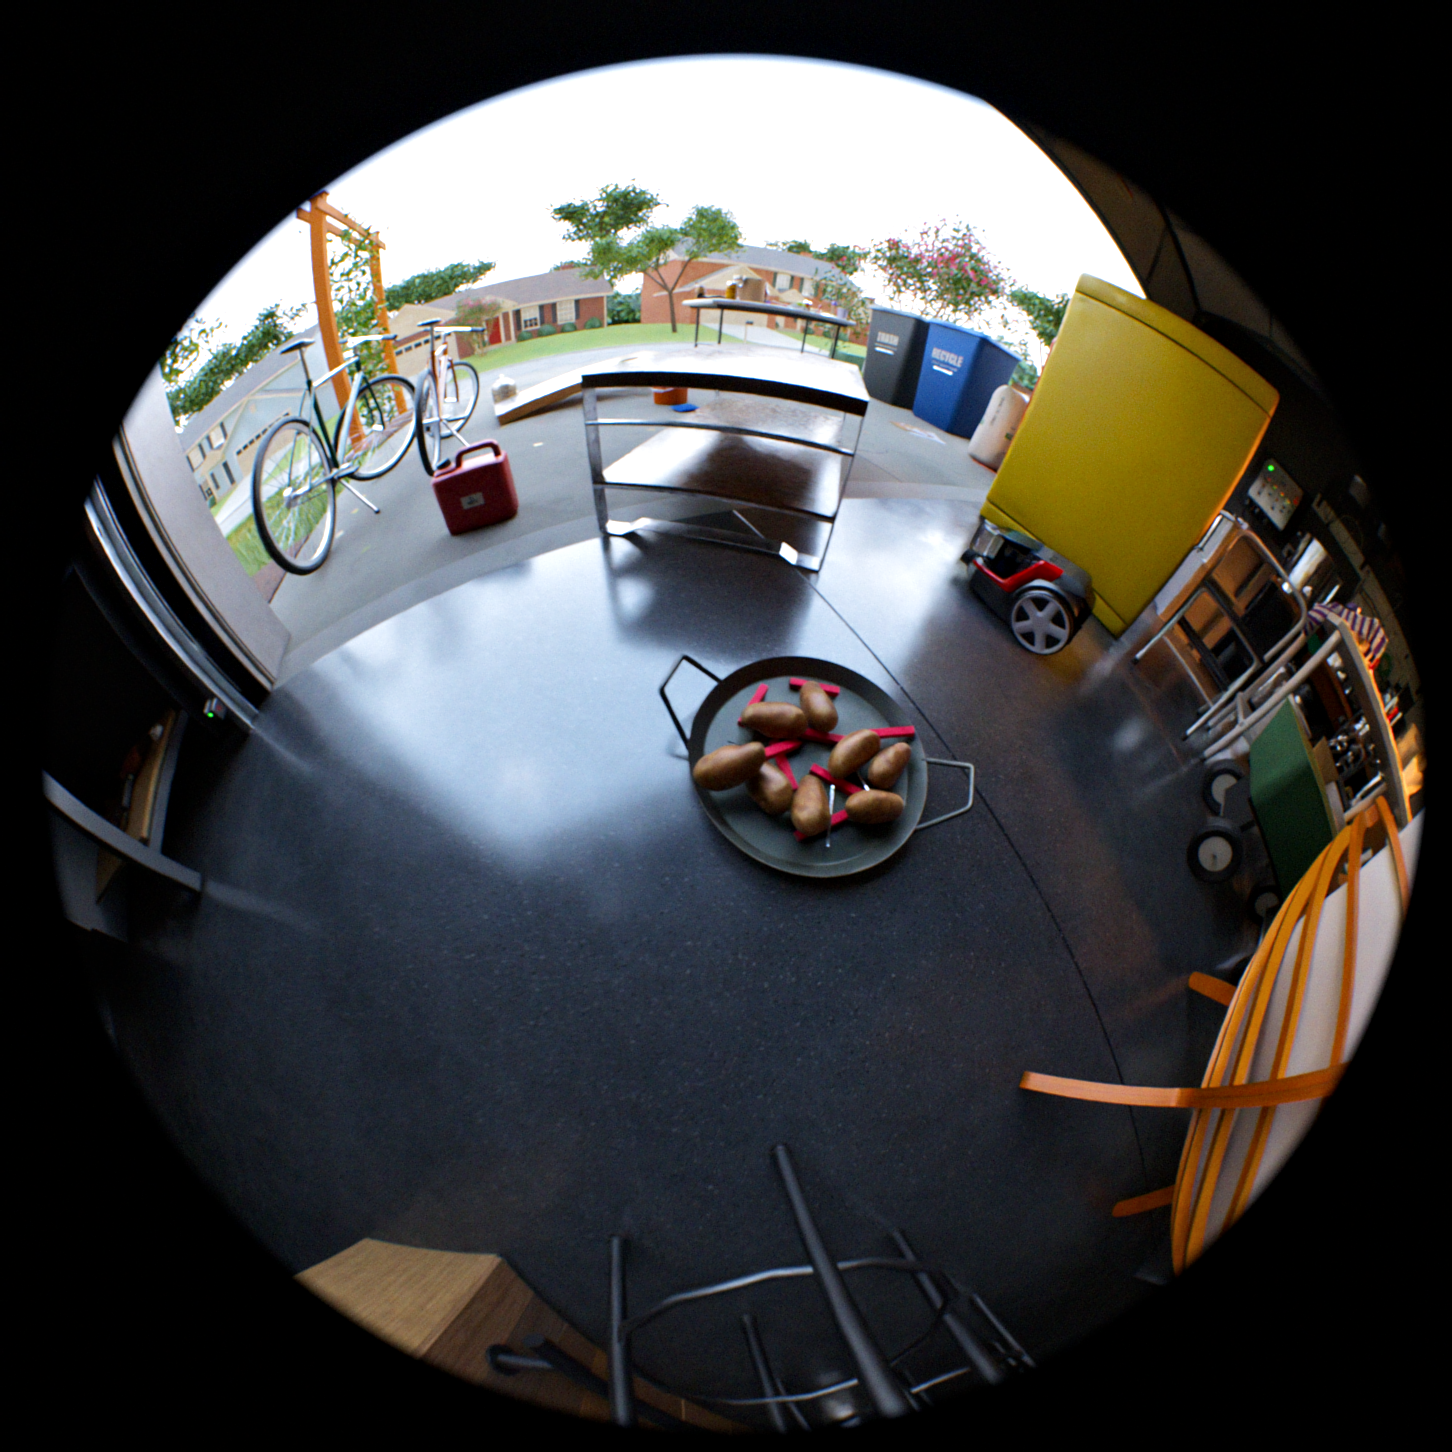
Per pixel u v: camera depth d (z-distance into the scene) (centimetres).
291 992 29.8
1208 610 104.5
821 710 61.1
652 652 72.3
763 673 70.4
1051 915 52.4
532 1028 39.4
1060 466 88.9
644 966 46.0
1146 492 64.3
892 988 46.4
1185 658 117.3
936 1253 19.4
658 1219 25.9
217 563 31.2
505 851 51.3
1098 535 90.3
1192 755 79.3
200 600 27.5
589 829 54.7
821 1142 34.3
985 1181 27.3
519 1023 39.4
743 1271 20.5
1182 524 57.4
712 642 74.8
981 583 91.1
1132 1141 22.4
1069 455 83.0
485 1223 19.1
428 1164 22.8
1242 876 55.1
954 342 167.7
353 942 38.9
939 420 232.4
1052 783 66.2
